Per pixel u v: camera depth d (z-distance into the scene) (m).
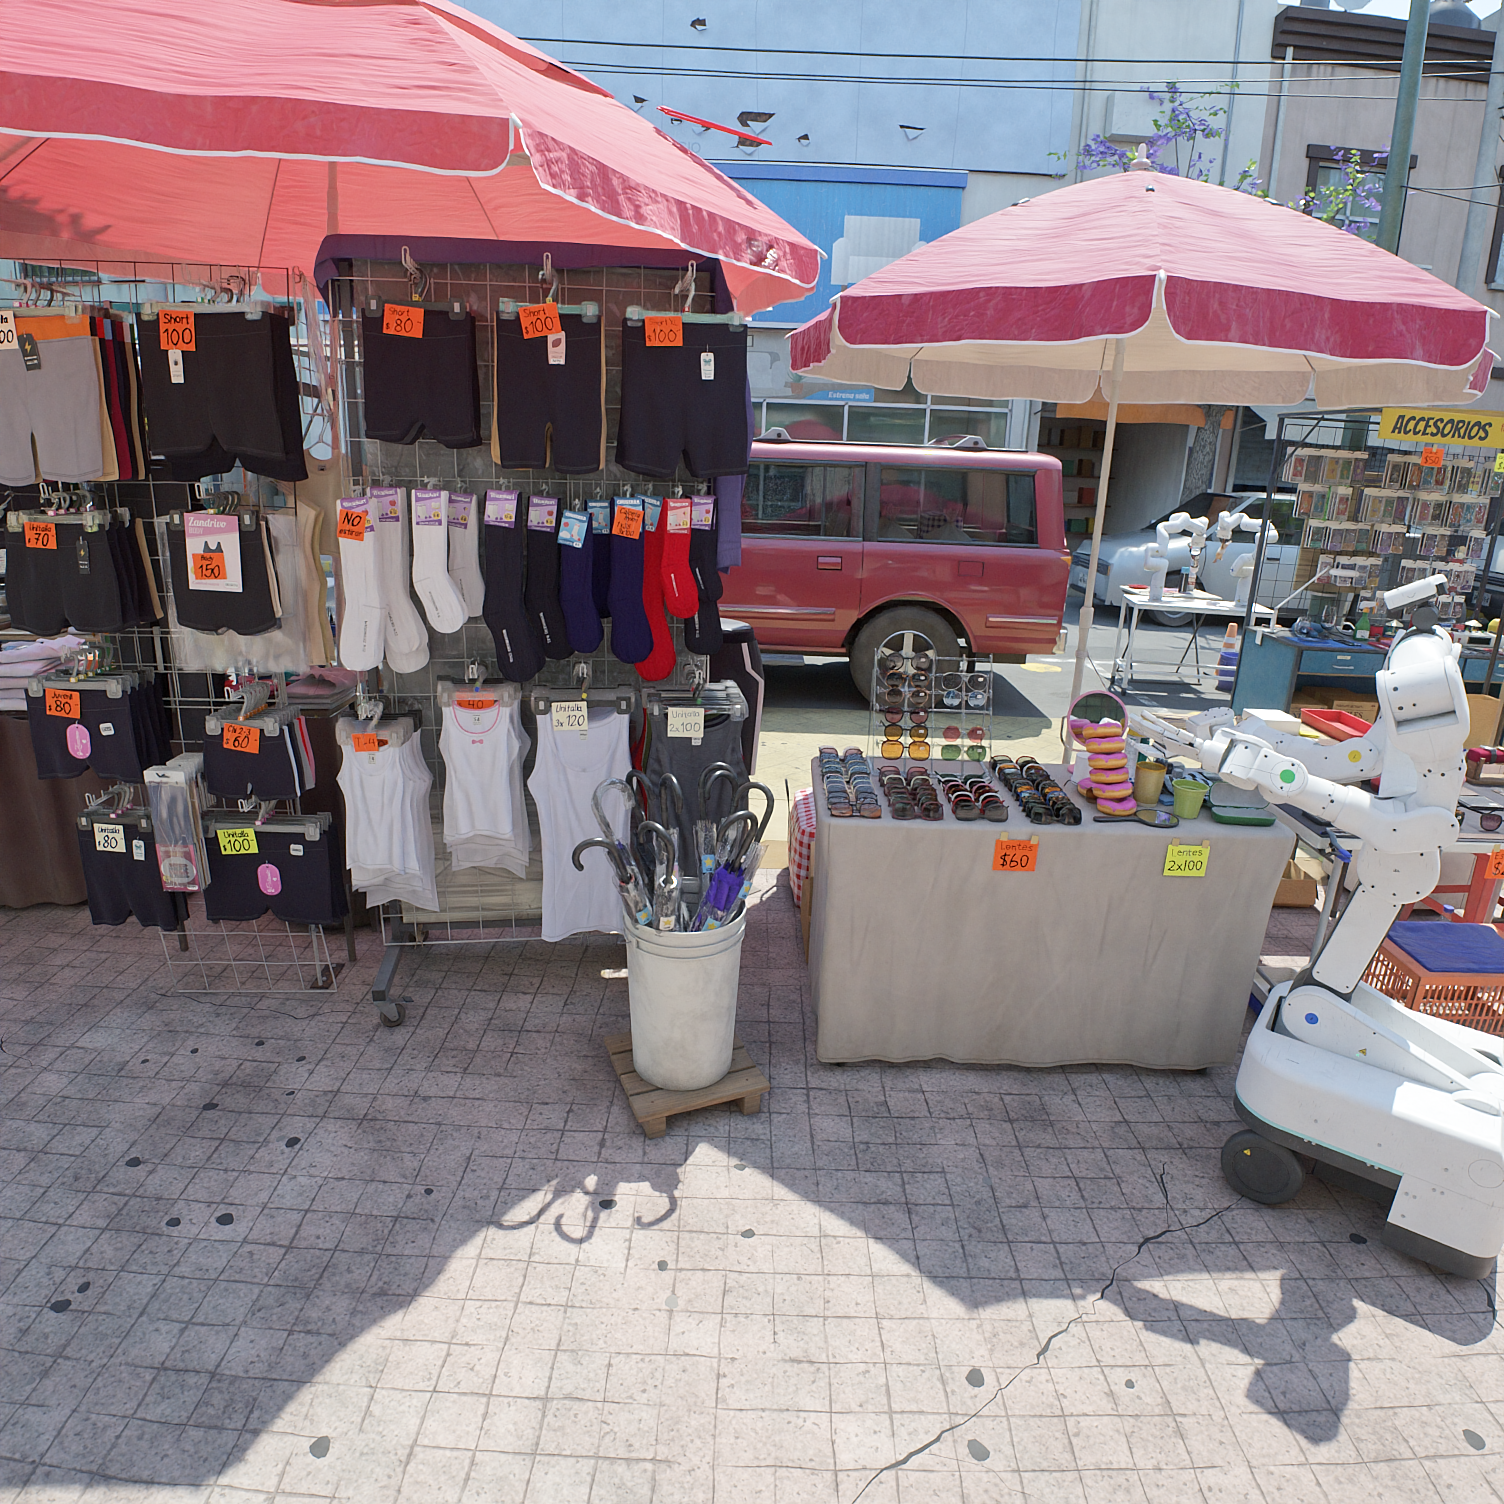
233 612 2.375
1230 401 3.808
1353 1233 2.061
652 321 2.348
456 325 2.281
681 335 2.367
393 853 2.574
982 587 6.024
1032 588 6.021
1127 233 2.270
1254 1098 2.117
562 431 2.359
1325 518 5.459
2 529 2.456
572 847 2.672
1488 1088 1.984
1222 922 2.449
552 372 2.315
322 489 2.588
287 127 1.584
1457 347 2.148
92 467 2.192
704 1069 2.390
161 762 2.580
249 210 3.535
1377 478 5.286
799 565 6.008
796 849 3.518
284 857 2.591
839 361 3.602
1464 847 2.375
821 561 5.984
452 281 2.368
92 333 2.131
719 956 2.294
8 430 2.155
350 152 1.599
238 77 1.610
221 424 2.231
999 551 5.987
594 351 2.319
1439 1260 1.903
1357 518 5.454
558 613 2.590
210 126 1.566
